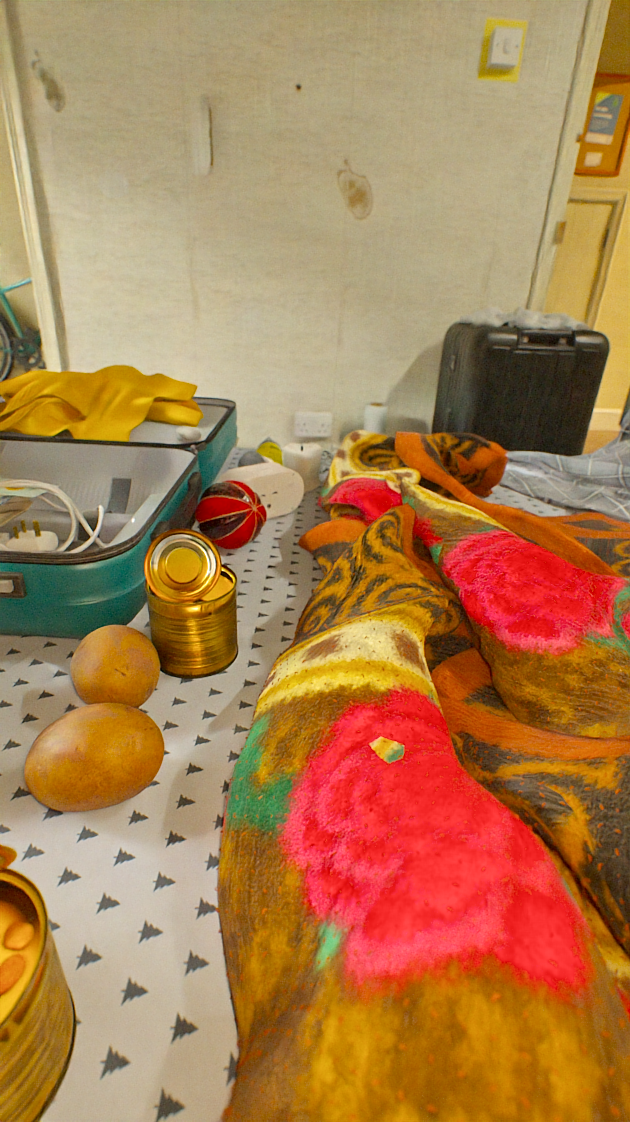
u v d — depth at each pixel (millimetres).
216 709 487
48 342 1985
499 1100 170
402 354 2092
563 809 286
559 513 956
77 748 361
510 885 222
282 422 2182
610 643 412
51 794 359
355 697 354
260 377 2099
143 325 1992
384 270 1958
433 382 2146
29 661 536
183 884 345
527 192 1876
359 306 2007
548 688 415
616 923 242
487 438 1818
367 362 2097
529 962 198
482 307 2033
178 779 417
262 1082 209
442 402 1987
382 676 365
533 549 499
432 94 1739
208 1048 272
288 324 2020
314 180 1824
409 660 381
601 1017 190
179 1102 254
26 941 245
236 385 2107
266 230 1881
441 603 436
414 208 1877
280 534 828
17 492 731
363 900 243
